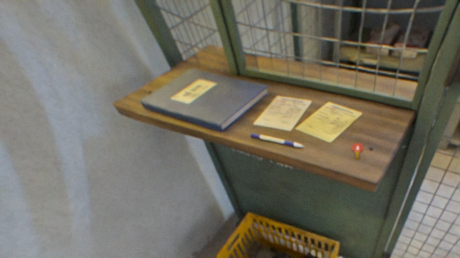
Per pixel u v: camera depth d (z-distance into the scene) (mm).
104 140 907
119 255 1121
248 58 881
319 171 586
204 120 657
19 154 790
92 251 1011
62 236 912
